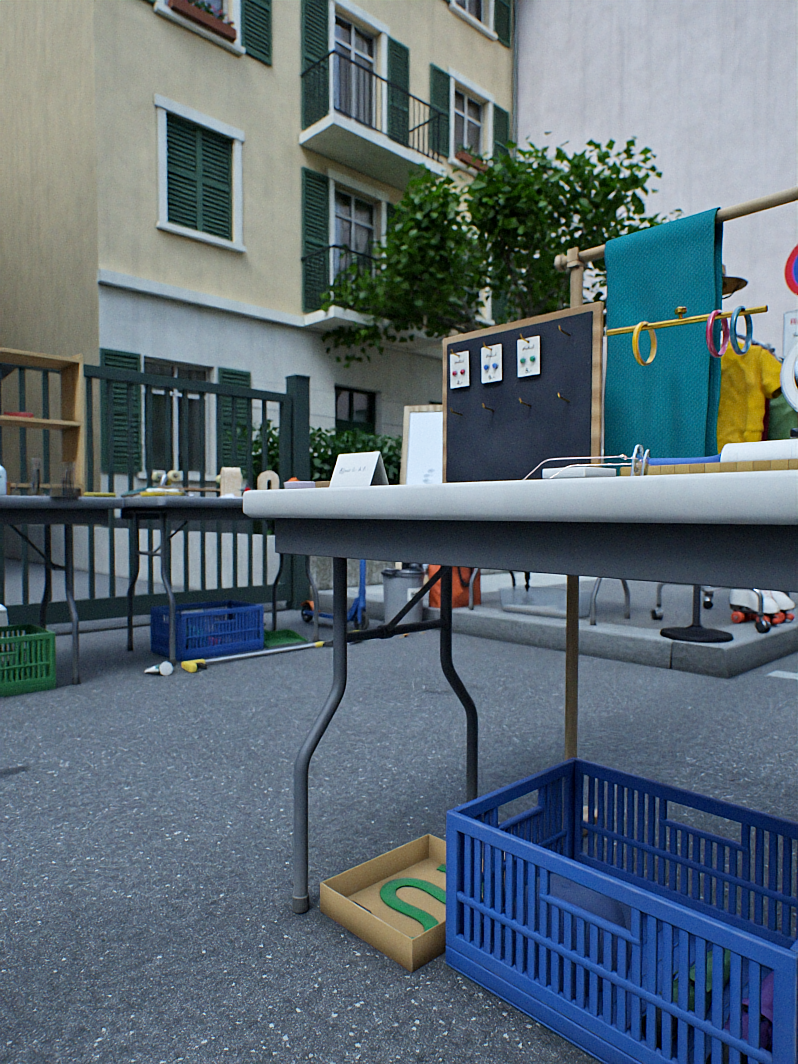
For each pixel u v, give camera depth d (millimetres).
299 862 1207
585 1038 902
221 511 3274
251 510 1174
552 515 751
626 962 863
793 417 3447
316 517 1058
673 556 697
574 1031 913
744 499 609
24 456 3756
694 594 3209
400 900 1241
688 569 687
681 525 691
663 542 704
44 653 2707
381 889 1277
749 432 3358
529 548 821
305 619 4393
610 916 1044
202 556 4482
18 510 2602
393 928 1084
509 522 841
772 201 1192
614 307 1388
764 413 3449
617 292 1384
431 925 1167
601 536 754
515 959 1045
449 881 1066
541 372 1346
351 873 1262
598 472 1132
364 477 1014
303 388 4927
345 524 1062
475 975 1032
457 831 1055
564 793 1285
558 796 1266
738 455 903
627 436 1378
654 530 711
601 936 1016
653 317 1337
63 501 2670
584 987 906
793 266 5380
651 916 836
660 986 1022
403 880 1308
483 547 870
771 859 1059
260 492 1155
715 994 784
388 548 995
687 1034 809
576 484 727
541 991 949
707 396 1258
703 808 1127
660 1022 890
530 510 769
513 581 4343
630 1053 858
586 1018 901
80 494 3071
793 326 5387
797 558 617
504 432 1412
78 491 3087
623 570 736
